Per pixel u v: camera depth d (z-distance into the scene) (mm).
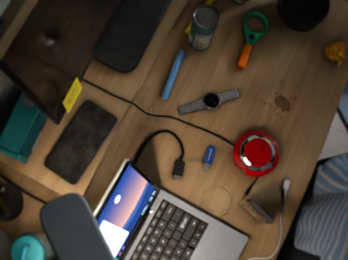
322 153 1742
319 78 1017
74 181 814
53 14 541
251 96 994
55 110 686
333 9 1059
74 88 727
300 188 961
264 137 948
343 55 1003
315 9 1025
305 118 994
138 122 962
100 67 871
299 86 1008
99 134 835
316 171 1069
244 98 992
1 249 817
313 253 876
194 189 943
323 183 879
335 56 1000
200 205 937
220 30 1021
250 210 887
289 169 967
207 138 967
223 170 956
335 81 1019
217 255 902
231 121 979
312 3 1028
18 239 709
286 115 992
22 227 897
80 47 678
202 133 968
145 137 957
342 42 1020
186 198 938
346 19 1057
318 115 998
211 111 980
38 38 530
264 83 1003
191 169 951
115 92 863
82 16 633
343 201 860
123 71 861
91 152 827
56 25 563
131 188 784
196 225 909
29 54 525
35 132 788
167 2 897
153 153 951
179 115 972
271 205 948
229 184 951
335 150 1749
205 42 950
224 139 966
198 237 905
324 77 1019
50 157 819
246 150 935
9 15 317
